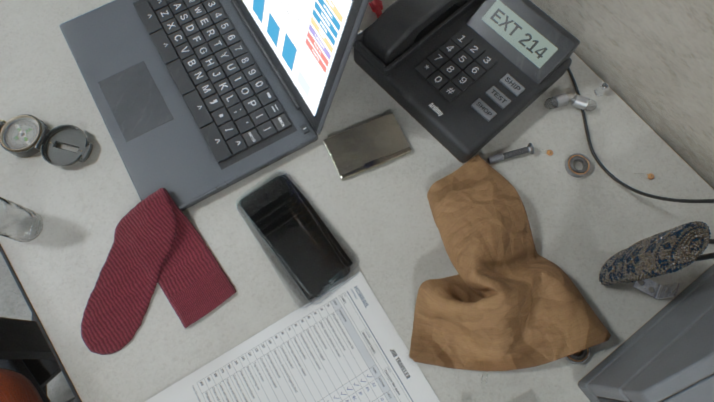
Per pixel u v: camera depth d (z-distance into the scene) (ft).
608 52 2.005
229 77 2.035
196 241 1.866
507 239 1.721
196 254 1.851
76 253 1.870
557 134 2.021
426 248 1.873
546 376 1.729
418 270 1.847
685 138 1.934
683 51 1.723
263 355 1.751
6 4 2.230
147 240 1.840
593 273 1.842
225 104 1.996
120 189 1.950
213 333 1.777
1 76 2.113
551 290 1.669
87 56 2.082
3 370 1.858
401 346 1.759
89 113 2.056
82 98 2.078
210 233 1.893
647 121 2.046
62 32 2.125
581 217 1.910
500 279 1.616
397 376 1.728
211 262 1.841
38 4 2.230
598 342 1.667
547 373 1.732
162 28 2.116
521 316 1.644
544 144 2.007
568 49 1.882
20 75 2.114
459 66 1.959
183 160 1.932
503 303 1.551
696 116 1.834
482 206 1.774
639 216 1.911
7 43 2.165
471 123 1.893
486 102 1.921
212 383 1.720
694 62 1.713
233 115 1.980
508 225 1.735
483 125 1.890
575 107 2.060
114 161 1.988
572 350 1.657
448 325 1.722
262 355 1.750
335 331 1.776
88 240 1.886
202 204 1.930
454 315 1.628
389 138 1.991
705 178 1.967
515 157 1.990
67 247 1.877
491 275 1.618
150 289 1.808
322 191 1.946
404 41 1.887
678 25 1.682
